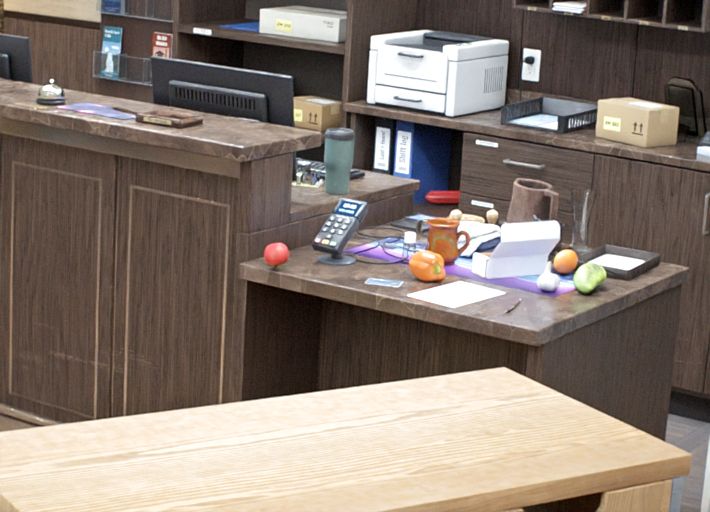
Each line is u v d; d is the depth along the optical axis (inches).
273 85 195.07
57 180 198.47
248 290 184.70
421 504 100.50
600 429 114.85
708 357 237.85
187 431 109.86
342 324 195.45
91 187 195.82
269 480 102.58
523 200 194.11
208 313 189.47
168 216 190.44
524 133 247.63
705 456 229.03
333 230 184.20
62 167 197.75
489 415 116.40
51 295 201.70
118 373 197.93
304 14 270.22
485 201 253.15
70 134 196.08
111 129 188.76
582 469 107.36
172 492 99.77
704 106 251.69
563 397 121.01
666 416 194.78
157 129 186.44
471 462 107.52
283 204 187.26
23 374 206.18
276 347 190.72
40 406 205.46
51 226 200.05
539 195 193.71
